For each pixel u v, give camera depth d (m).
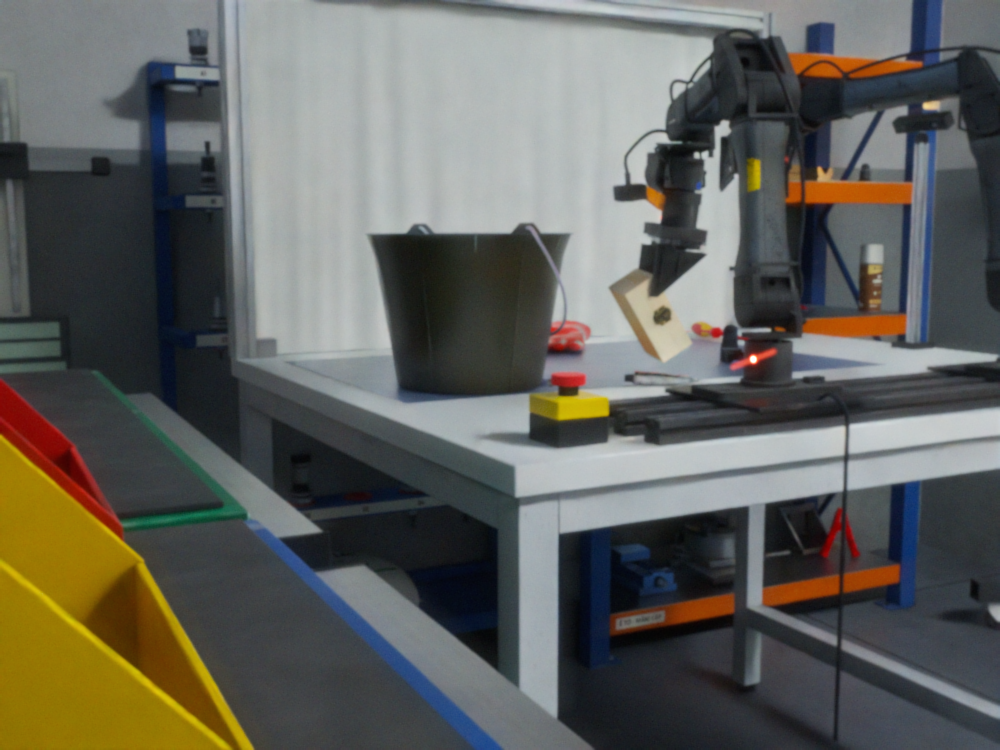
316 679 0.395
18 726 0.170
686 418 1.298
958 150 3.893
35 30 2.686
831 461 1.410
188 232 2.894
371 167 2.272
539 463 1.199
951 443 1.508
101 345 2.835
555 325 2.395
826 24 3.613
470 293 1.632
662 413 1.360
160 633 0.282
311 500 2.728
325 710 0.370
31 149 2.712
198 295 2.924
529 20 2.412
